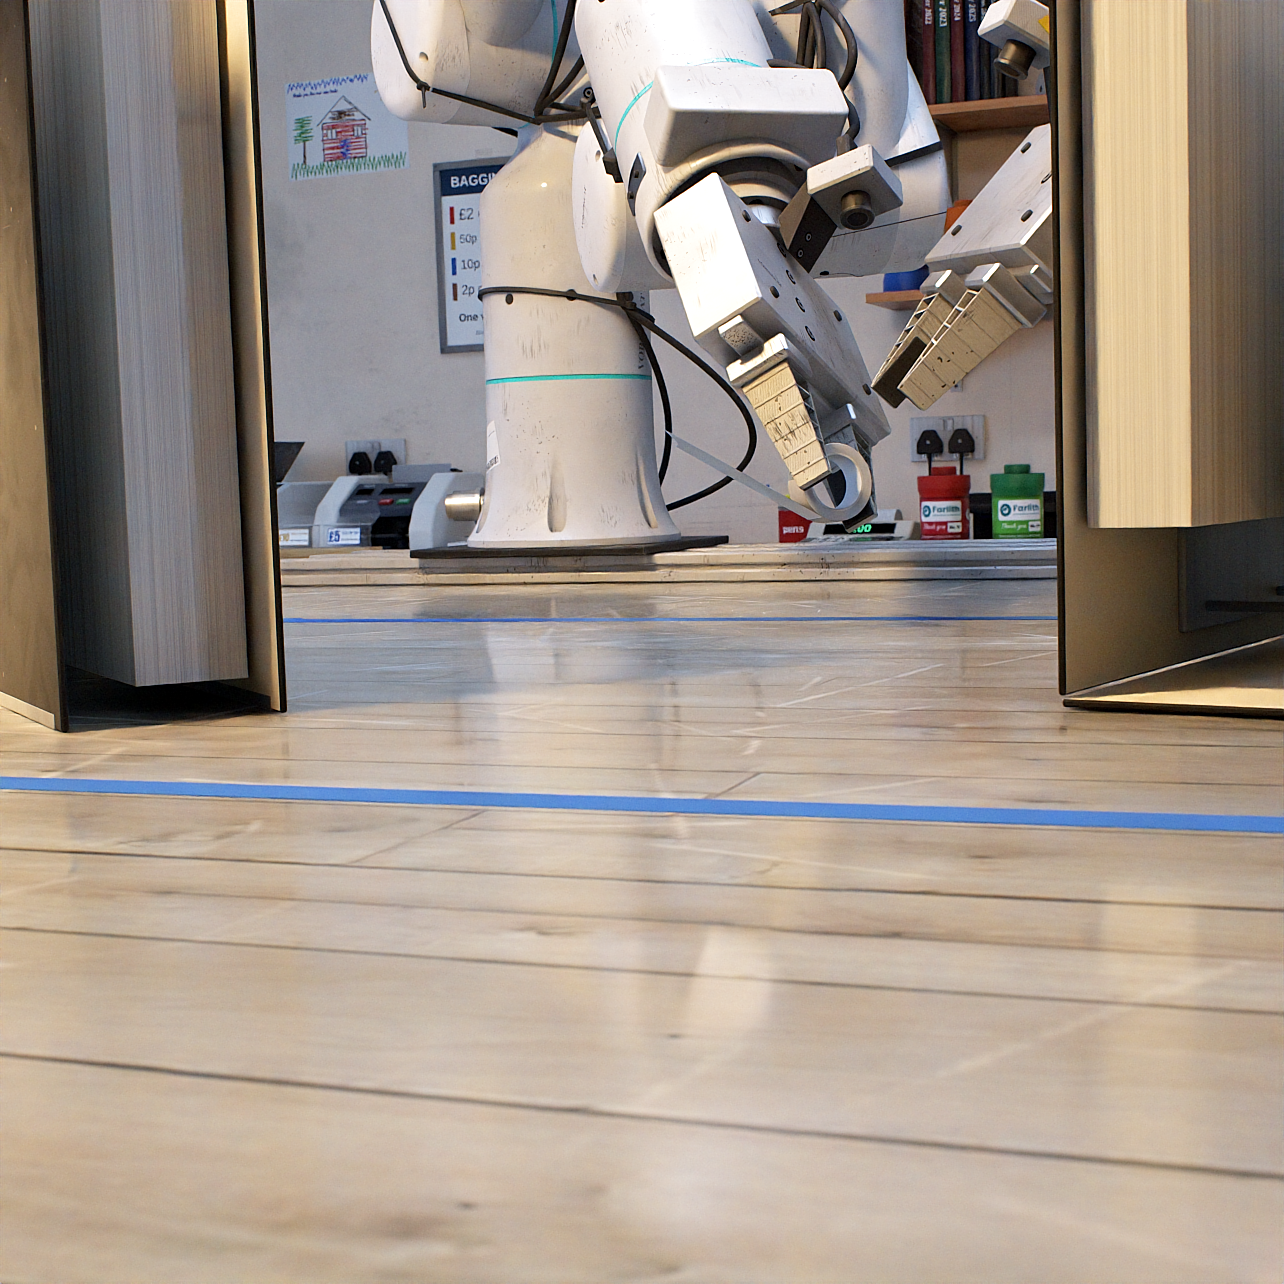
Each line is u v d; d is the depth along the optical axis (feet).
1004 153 12.141
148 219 2.116
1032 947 1.012
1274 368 2.104
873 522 11.543
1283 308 2.125
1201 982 0.934
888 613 3.322
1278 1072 0.794
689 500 4.989
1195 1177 0.681
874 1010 0.905
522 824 1.418
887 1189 0.680
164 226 2.125
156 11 2.106
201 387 2.156
